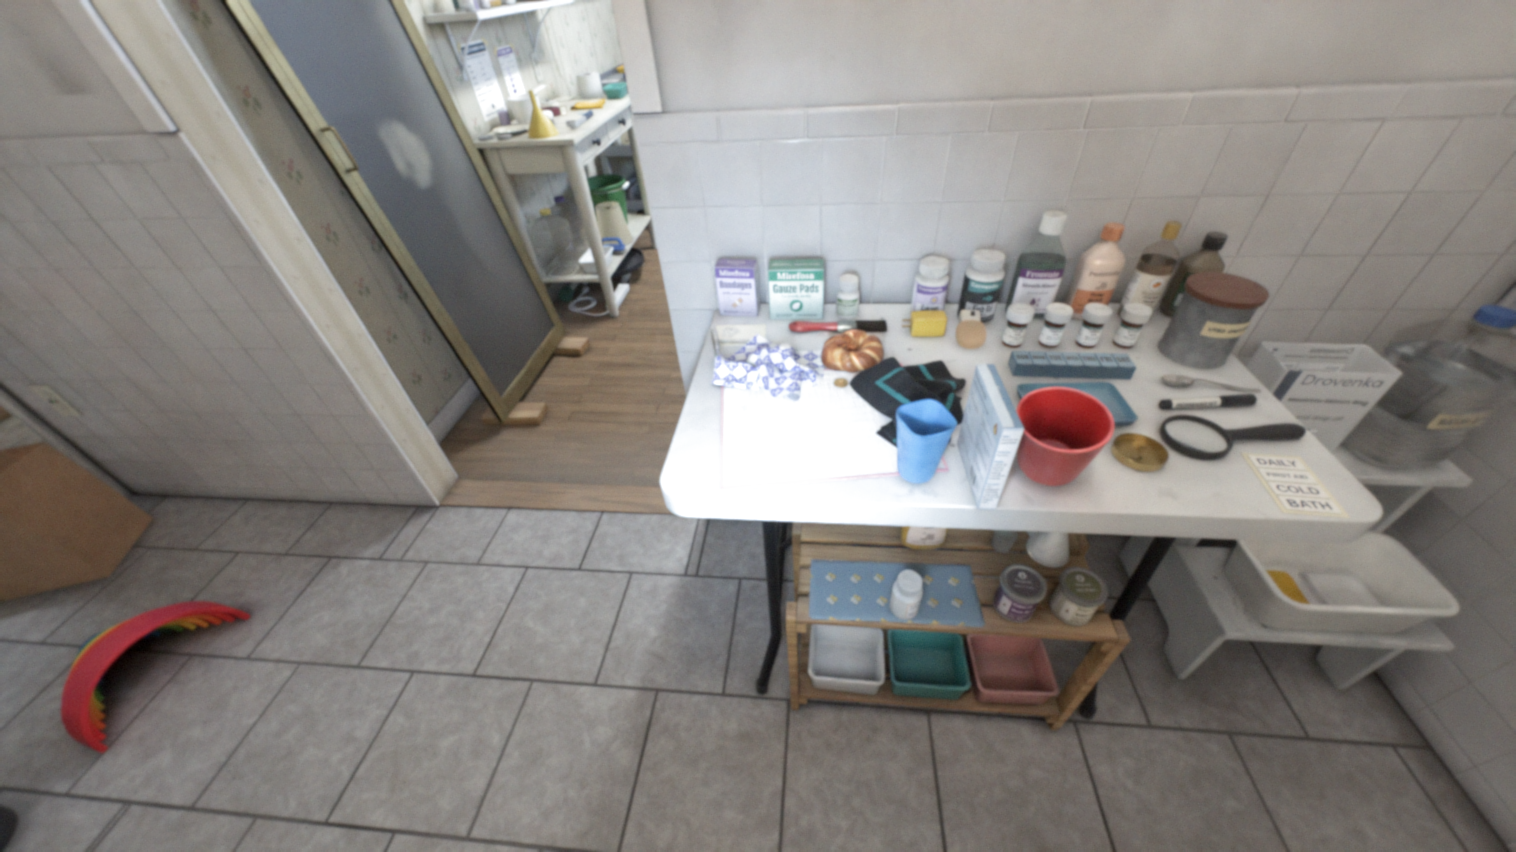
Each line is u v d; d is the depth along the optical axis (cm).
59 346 143.0
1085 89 85.6
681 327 120.8
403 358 181.5
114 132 104.6
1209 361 87.1
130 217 115.5
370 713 125.8
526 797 111.3
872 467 74.8
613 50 350.0
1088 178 93.1
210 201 111.3
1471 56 78.6
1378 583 107.8
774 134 93.1
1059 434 73.3
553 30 274.3
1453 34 77.2
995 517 69.7
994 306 99.4
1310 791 105.2
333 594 151.1
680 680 127.8
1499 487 99.5
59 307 133.8
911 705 113.7
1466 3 75.0
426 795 112.5
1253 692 119.2
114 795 115.6
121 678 135.6
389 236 156.7
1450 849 97.5
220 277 123.4
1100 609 94.4
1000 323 101.9
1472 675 103.0
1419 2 75.4
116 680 135.2
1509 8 74.9
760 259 108.4
